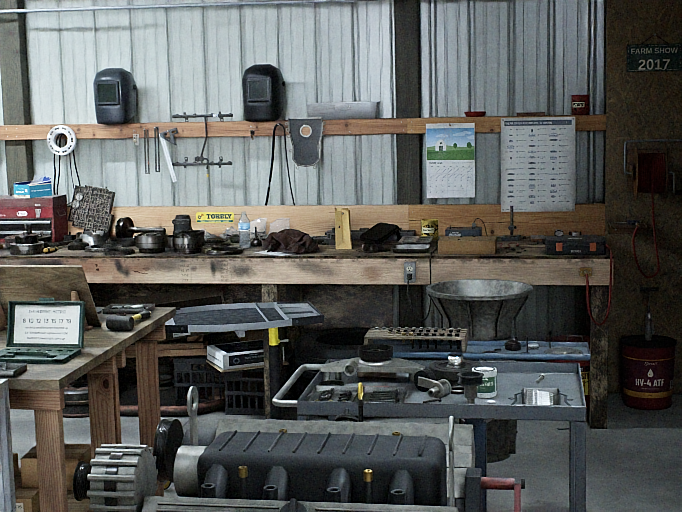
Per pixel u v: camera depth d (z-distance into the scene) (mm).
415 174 6897
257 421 2394
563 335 6474
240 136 7133
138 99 7206
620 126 6637
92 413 4525
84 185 7334
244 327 5324
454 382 3824
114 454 1963
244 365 6449
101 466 1951
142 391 5072
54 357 4130
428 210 6876
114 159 7282
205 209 7089
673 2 6499
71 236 7021
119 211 7177
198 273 6343
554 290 6967
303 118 6884
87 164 7311
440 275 6136
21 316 4338
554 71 6792
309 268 6242
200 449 2165
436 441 2143
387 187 7034
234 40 7056
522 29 6782
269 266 6275
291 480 2067
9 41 7175
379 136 6999
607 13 6562
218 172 7186
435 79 6912
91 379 4505
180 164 7096
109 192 7161
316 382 3857
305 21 6974
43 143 7341
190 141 7186
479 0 6797
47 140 7113
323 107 6895
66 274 4568
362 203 7075
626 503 5052
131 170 7272
